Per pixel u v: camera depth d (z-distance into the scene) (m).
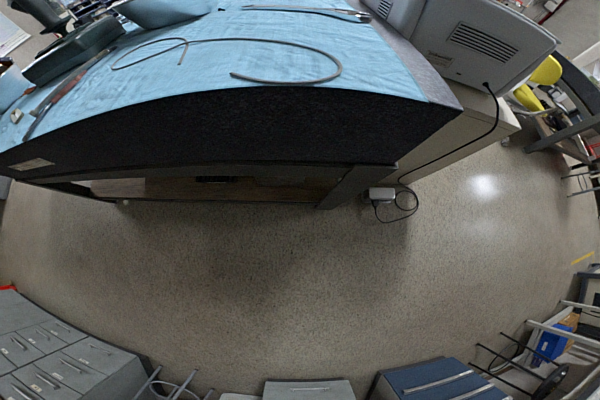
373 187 0.942
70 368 0.303
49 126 0.142
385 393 0.529
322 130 0.226
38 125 0.146
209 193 0.793
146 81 0.147
